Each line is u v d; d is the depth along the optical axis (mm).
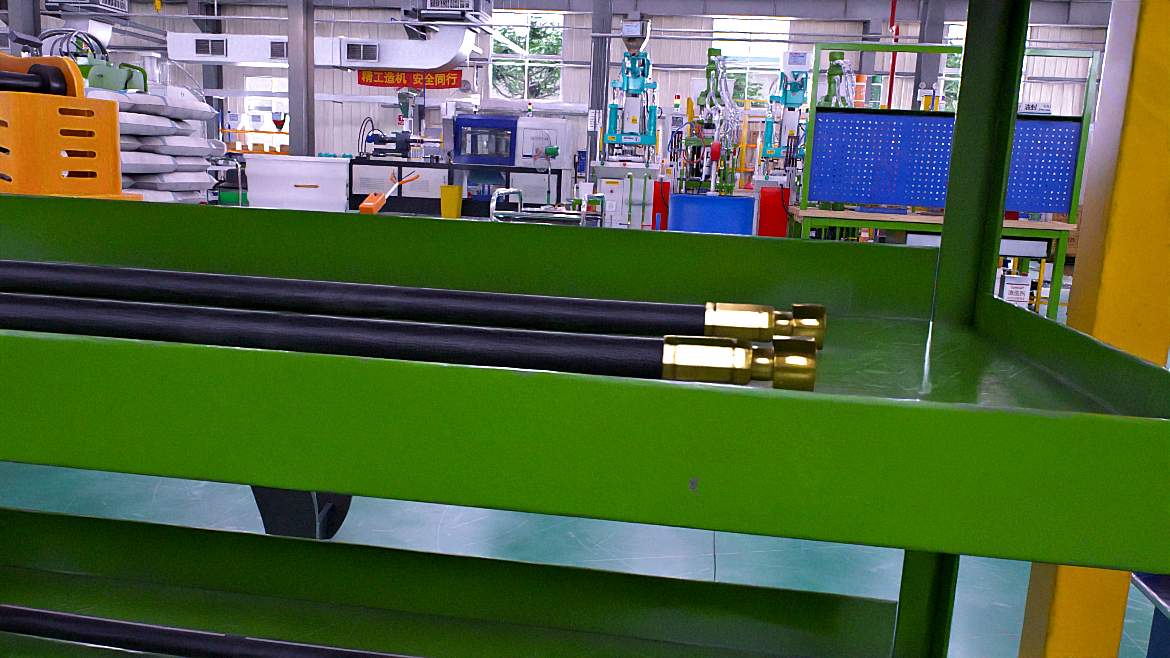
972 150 692
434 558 811
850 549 2511
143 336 489
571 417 349
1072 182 5582
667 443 345
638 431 346
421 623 804
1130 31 583
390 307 602
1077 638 643
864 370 517
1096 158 621
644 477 349
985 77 682
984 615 2160
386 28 21241
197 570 846
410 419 358
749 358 445
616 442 348
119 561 856
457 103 20681
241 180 7870
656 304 585
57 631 733
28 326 497
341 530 2471
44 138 1850
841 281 721
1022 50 647
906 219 5725
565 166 16251
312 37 15349
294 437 366
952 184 698
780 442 339
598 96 14442
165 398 371
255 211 778
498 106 20561
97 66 8557
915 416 331
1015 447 328
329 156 21236
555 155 14524
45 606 801
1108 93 610
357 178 16468
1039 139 5566
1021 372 533
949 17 18962
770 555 2445
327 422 363
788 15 19386
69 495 2624
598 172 11894
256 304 617
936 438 331
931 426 331
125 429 376
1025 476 329
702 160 8708
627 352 453
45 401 379
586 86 20842
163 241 794
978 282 706
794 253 722
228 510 2571
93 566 860
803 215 5806
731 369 446
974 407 328
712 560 2395
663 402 343
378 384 357
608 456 350
